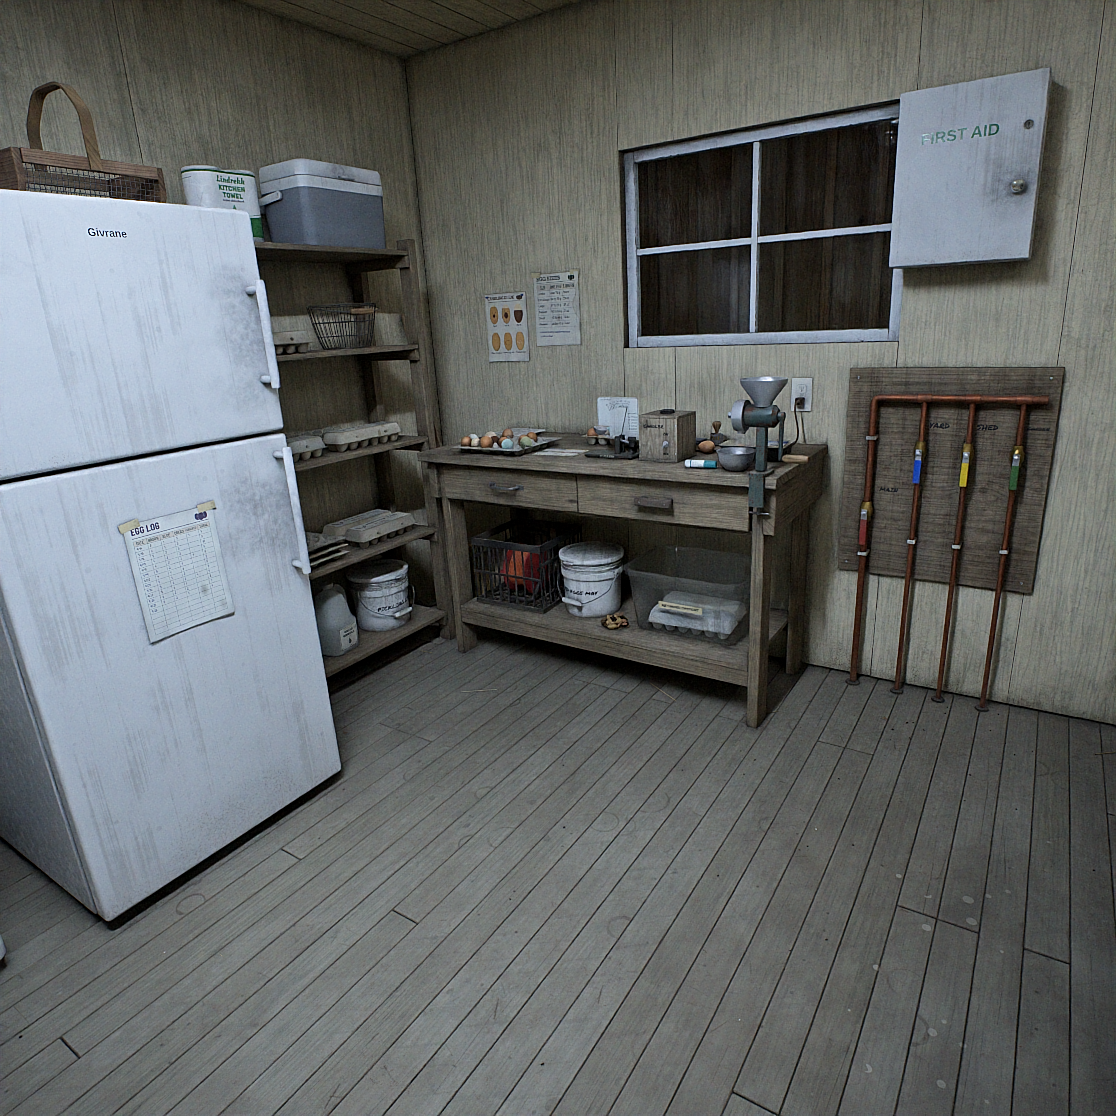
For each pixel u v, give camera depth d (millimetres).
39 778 1638
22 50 1921
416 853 1919
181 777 1785
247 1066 1370
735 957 1553
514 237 2972
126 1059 1393
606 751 2328
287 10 2479
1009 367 2157
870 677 2694
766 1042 1365
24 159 1565
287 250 2322
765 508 2151
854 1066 1311
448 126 2991
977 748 2229
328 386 2910
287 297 2703
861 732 2351
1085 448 2124
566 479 2512
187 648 1757
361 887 1810
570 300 2911
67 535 1502
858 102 2186
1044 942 1539
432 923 1688
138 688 1668
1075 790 2010
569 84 2661
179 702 1757
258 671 1934
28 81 1942
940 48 2039
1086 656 2275
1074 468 2153
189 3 2266
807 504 2433
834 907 1668
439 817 2056
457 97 2930
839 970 1507
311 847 1960
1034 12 1905
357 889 1804
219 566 1799
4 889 1854
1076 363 2078
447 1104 1288
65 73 2012
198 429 1712
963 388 2236
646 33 2463
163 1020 1471
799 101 2272
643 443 2395
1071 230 1997
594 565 2732
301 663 2050
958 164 1973
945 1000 1426
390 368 3172
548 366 3060
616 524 3099
